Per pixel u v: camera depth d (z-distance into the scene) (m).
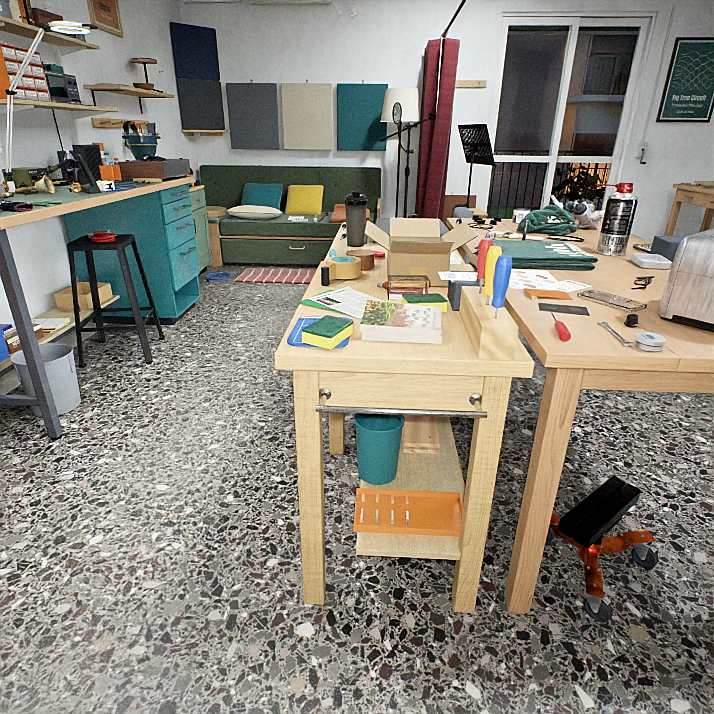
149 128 3.967
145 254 3.016
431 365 0.975
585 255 1.567
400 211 5.245
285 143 4.978
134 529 1.569
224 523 1.596
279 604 1.324
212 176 5.068
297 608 1.313
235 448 1.976
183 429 2.099
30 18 2.409
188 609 1.307
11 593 1.347
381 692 1.118
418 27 4.549
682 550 1.510
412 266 1.400
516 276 1.467
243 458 1.916
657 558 1.418
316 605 1.322
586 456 1.949
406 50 4.631
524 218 2.105
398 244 1.322
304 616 1.292
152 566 1.436
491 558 1.475
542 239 1.957
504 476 1.830
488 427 1.062
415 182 5.115
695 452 1.981
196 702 1.094
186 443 2.005
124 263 2.500
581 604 1.333
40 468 1.847
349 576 1.410
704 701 1.106
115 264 3.054
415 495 1.423
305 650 1.207
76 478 1.796
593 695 1.116
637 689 1.129
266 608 1.312
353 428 2.118
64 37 2.644
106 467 1.857
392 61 4.674
